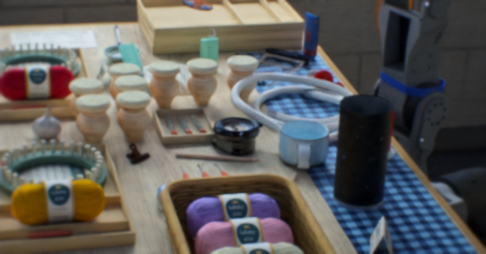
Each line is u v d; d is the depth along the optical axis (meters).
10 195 2.268
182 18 3.159
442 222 2.250
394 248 2.150
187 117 2.663
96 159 2.369
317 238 2.011
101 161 2.329
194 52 3.069
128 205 2.267
